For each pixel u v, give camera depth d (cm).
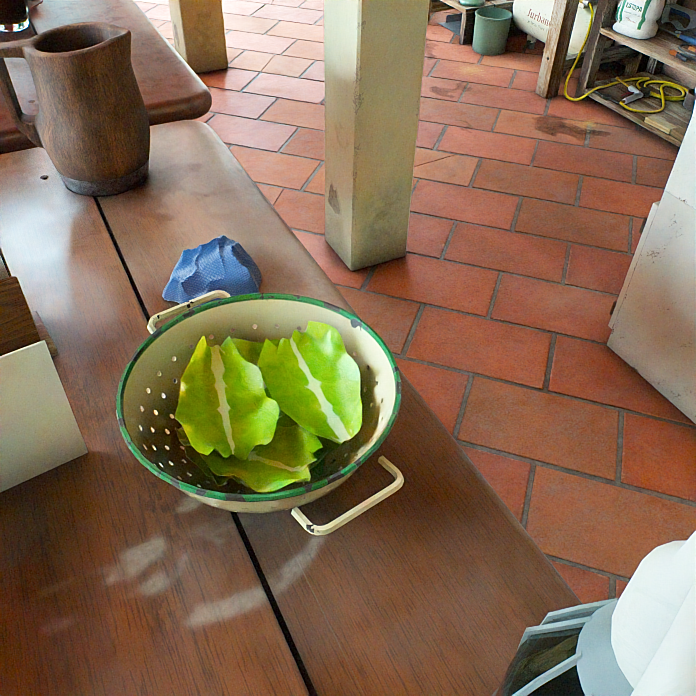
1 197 86.2
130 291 72.9
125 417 47.9
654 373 170.1
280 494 42.7
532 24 320.6
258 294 57.1
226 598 48.1
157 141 97.8
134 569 49.6
